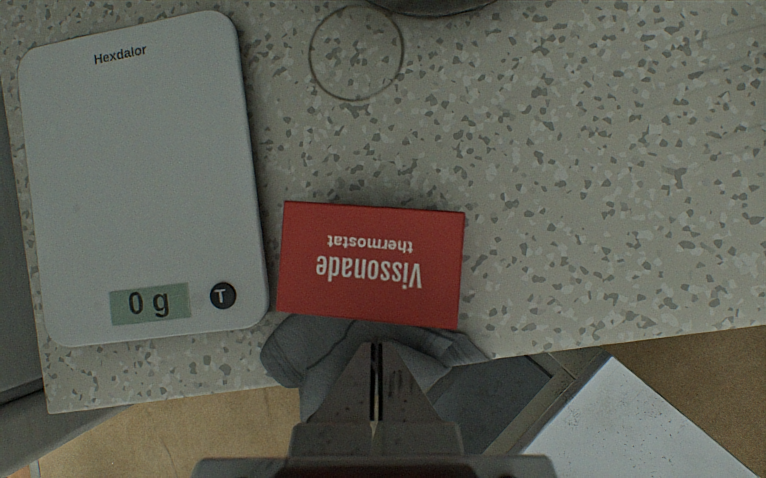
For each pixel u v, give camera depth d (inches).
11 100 10.69
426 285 6.87
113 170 9.50
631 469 12.16
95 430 48.62
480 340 9.07
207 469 3.62
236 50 9.16
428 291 6.86
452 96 9.19
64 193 9.66
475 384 30.52
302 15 9.67
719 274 8.45
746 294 8.38
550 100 8.92
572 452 12.38
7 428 10.26
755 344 39.45
